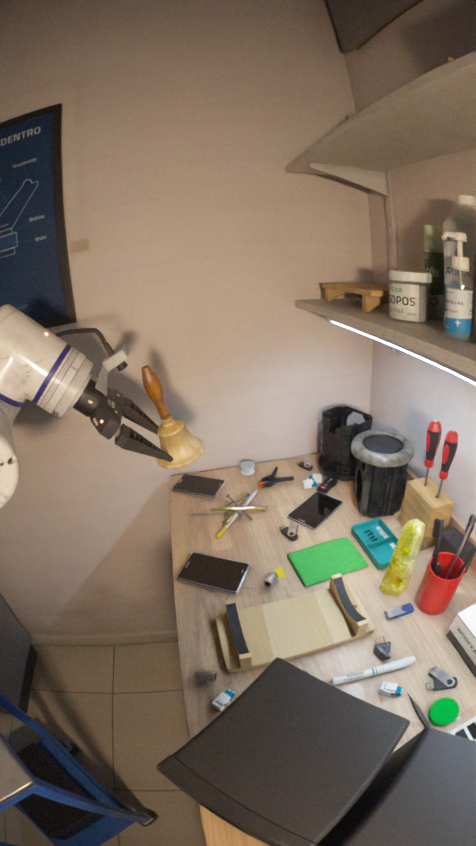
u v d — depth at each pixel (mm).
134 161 706
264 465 1050
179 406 981
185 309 882
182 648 527
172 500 927
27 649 1192
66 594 1202
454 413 678
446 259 462
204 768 192
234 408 1008
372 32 420
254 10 508
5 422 384
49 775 550
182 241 812
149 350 909
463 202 404
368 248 879
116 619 1290
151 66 583
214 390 979
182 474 1040
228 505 892
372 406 1055
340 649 495
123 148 686
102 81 581
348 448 894
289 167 723
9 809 497
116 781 751
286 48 591
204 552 745
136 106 637
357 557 675
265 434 1055
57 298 807
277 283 889
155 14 484
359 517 797
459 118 296
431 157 506
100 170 701
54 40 467
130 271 822
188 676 475
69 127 629
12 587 1159
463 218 403
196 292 869
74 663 1245
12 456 330
